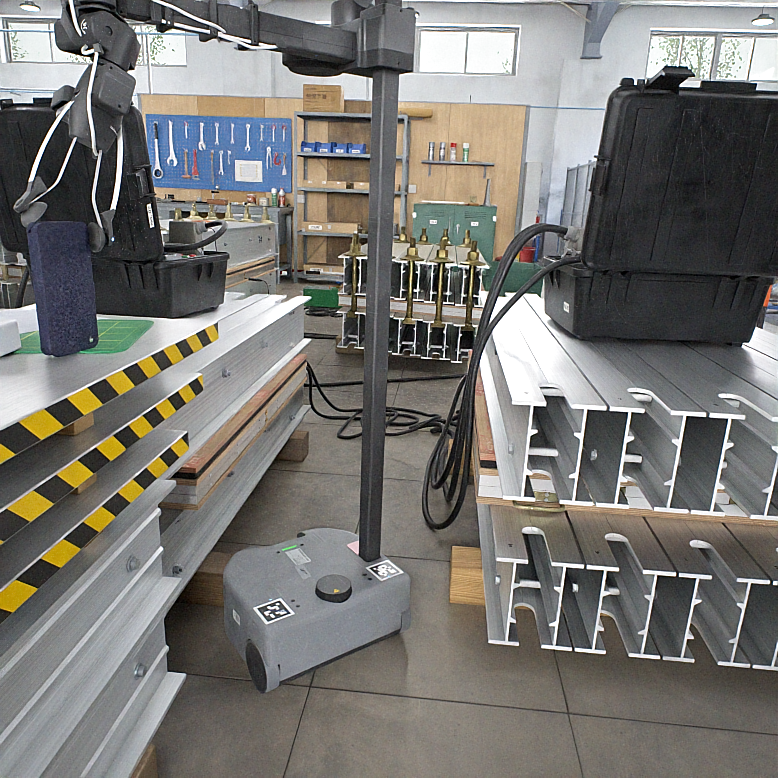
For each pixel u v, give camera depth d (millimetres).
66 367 801
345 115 6612
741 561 1208
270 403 1879
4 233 1786
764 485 1110
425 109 6632
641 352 1516
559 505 1382
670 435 1111
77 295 855
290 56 1144
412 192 7207
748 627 1289
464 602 1519
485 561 1509
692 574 1159
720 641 1247
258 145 7235
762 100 1311
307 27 1050
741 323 1588
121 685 958
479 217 6852
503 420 1540
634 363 1402
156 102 7229
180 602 1480
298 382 2245
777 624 1183
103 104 810
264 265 4738
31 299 3914
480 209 6829
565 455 1206
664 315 1582
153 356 892
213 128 7229
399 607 1346
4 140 1662
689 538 1285
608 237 1438
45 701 766
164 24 930
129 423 842
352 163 7214
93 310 885
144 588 1017
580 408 1092
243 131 7208
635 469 1291
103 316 1132
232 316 2025
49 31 7151
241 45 1029
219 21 969
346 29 1123
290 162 7253
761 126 1331
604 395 1149
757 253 1449
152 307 1846
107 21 817
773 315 5993
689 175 1376
